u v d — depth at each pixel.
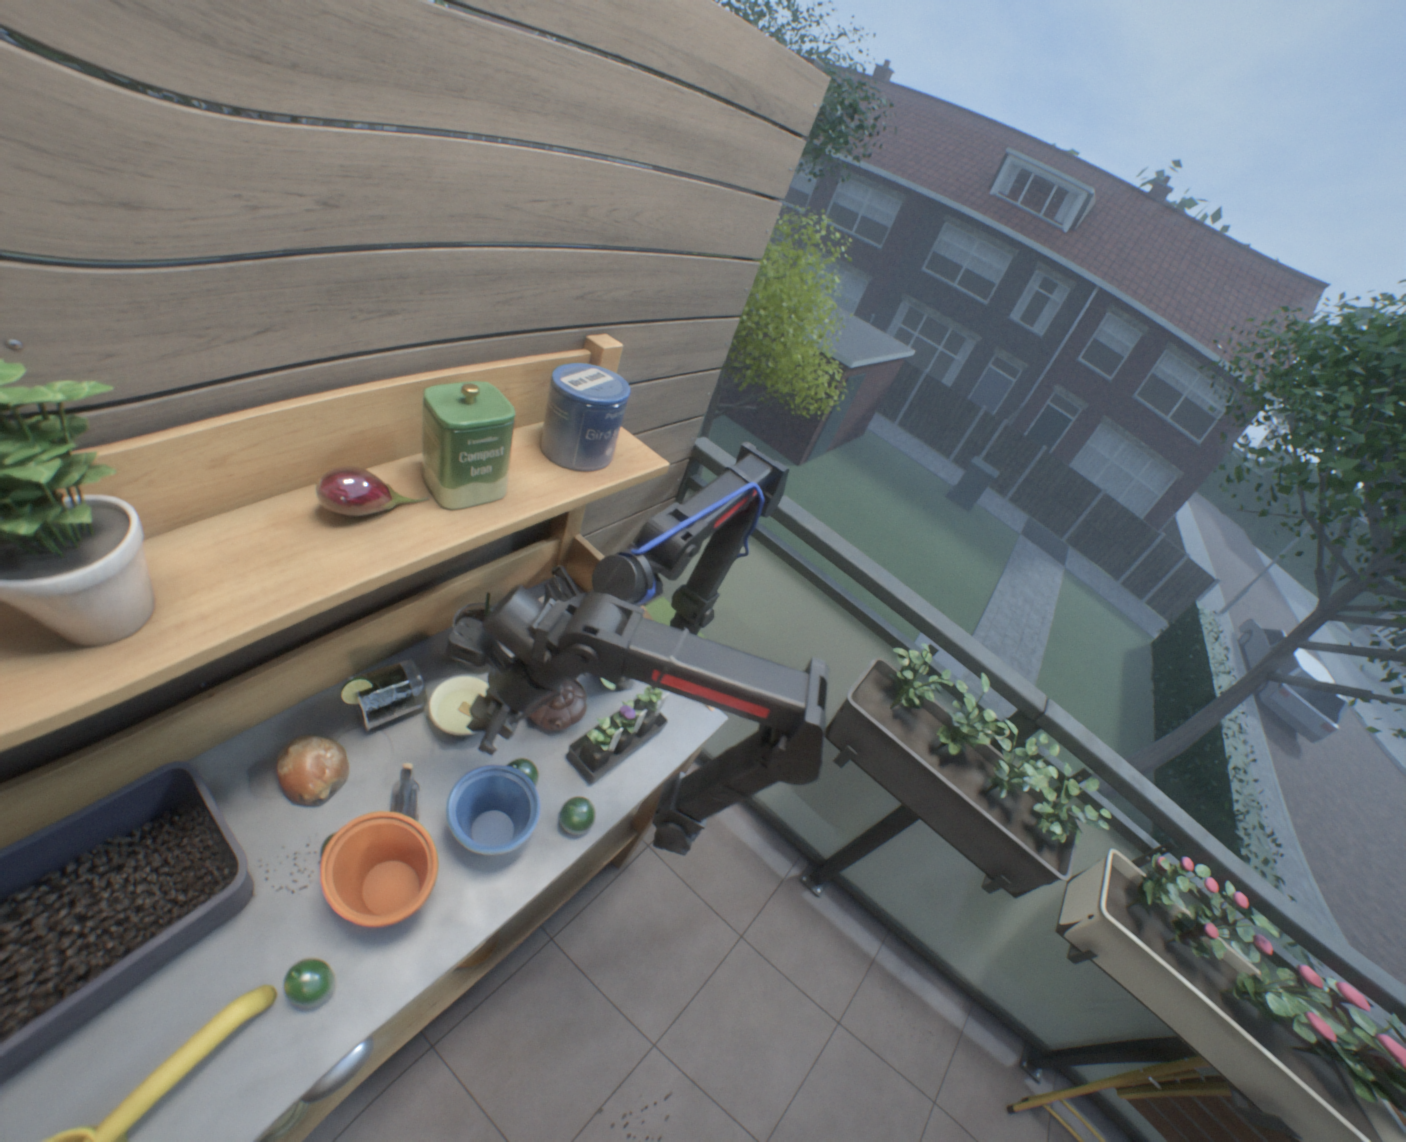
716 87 0.670
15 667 0.333
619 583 0.665
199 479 0.469
